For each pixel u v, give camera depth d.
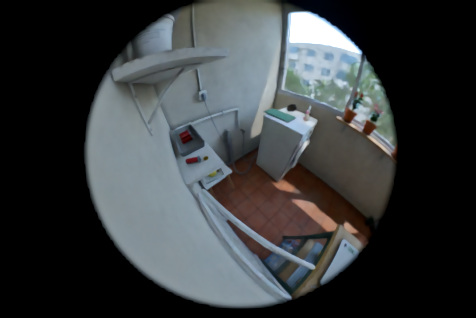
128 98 0.090
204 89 0.705
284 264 0.353
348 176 0.882
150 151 0.138
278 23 0.559
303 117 1.004
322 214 0.908
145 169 0.096
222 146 1.242
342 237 0.208
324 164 1.167
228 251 0.202
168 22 0.059
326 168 1.157
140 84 0.163
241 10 0.344
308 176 1.363
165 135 0.362
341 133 0.822
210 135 1.026
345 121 0.682
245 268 0.179
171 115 0.647
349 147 0.786
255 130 1.519
